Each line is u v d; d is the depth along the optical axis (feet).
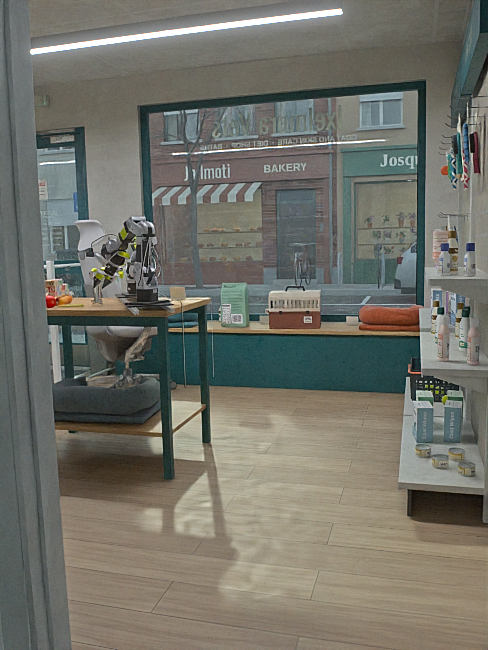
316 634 5.556
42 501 4.210
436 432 9.870
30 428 4.136
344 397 14.069
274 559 6.923
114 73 16.330
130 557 7.041
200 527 7.762
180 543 7.353
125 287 17.386
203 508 8.325
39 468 4.176
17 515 4.095
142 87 16.448
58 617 4.477
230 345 15.299
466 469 7.970
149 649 5.400
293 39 13.949
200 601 6.130
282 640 5.484
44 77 16.481
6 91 3.834
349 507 8.235
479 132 9.493
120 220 17.150
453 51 14.232
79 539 7.504
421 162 14.921
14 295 3.953
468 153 8.119
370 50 14.736
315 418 12.455
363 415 12.576
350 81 14.962
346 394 14.339
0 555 4.184
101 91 16.788
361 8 12.131
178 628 5.696
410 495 7.873
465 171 10.539
